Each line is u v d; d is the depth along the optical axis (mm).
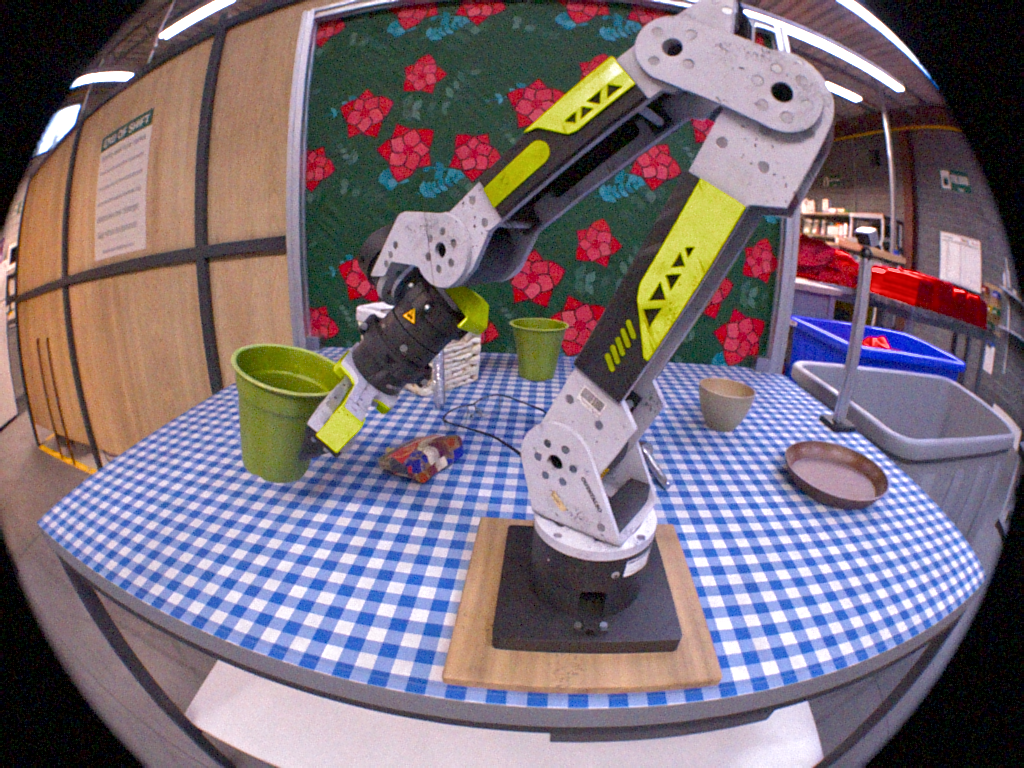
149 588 306
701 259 209
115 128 1069
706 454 620
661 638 285
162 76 1000
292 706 643
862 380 1110
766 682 250
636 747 597
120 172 1135
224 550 386
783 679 248
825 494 456
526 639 291
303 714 631
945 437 1037
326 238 1056
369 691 272
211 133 1082
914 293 1824
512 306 1073
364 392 361
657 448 640
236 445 605
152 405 1442
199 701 578
